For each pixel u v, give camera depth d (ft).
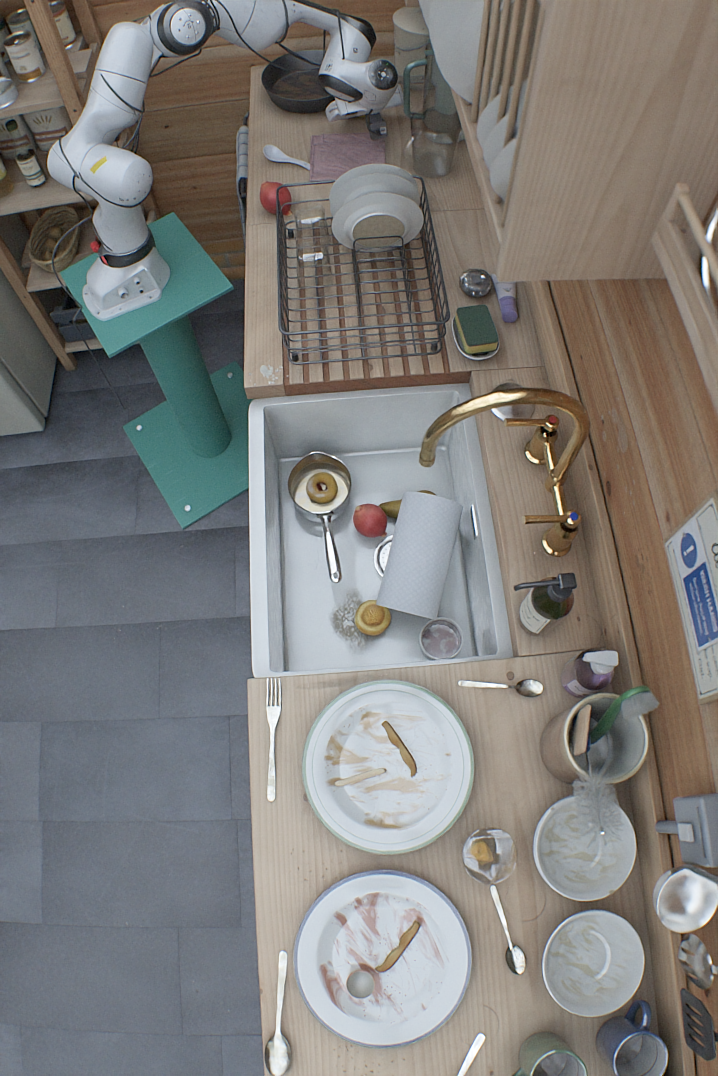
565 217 2.250
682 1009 2.338
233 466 7.484
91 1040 5.276
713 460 2.444
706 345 1.812
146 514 7.345
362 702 3.423
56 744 6.392
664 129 1.894
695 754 2.693
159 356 5.800
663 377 2.801
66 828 6.066
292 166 5.179
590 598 3.698
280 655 4.294
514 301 4.423
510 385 4.239
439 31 2.441
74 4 4.925
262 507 4.157
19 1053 5.210
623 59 1.674
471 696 3.519
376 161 5.144
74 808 6.142
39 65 4.907
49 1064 5.176
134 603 6.949
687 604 2.650
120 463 7.611
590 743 3.107
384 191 4.239
